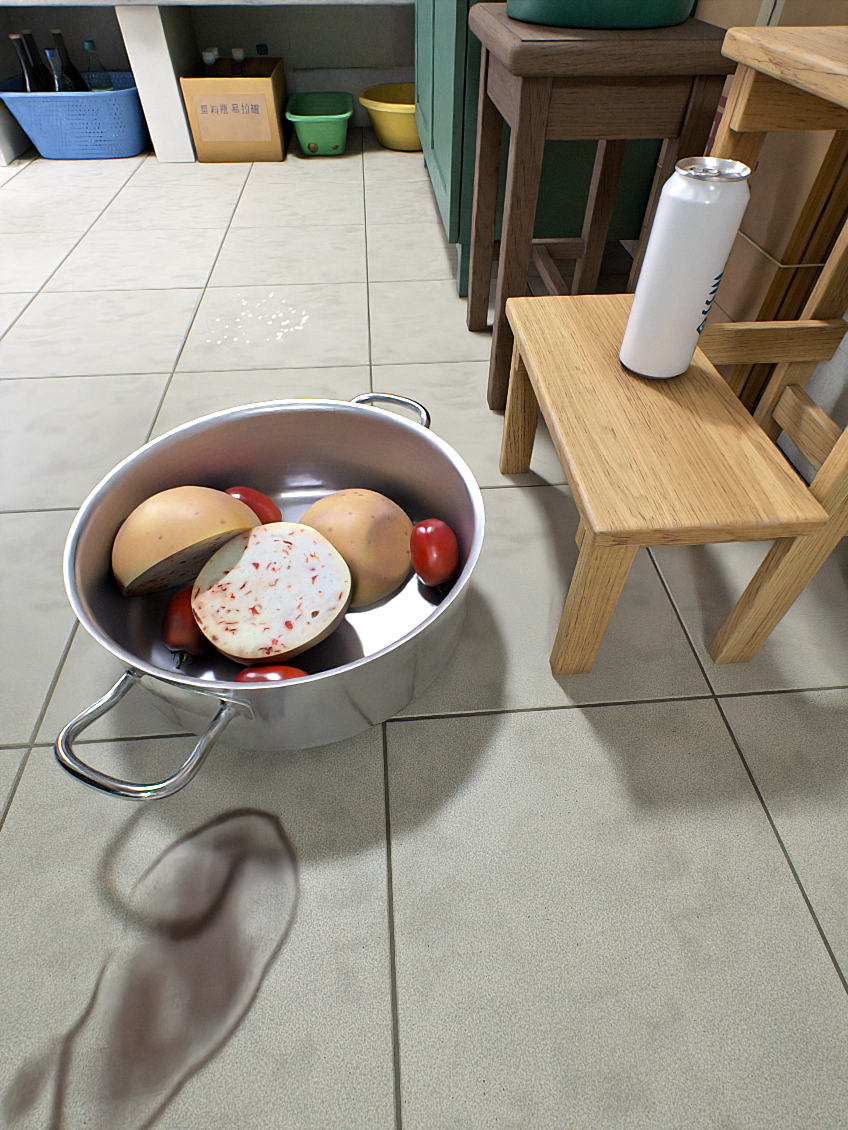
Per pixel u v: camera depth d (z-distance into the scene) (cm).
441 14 105.7
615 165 92.3
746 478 46.9
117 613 60.1
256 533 60.8
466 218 108.9
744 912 47.1
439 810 52.3
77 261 131.0
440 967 44.6
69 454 85.5
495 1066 40.8
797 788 53.7
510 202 71.7
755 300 78.5
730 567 71.5
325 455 73.9
